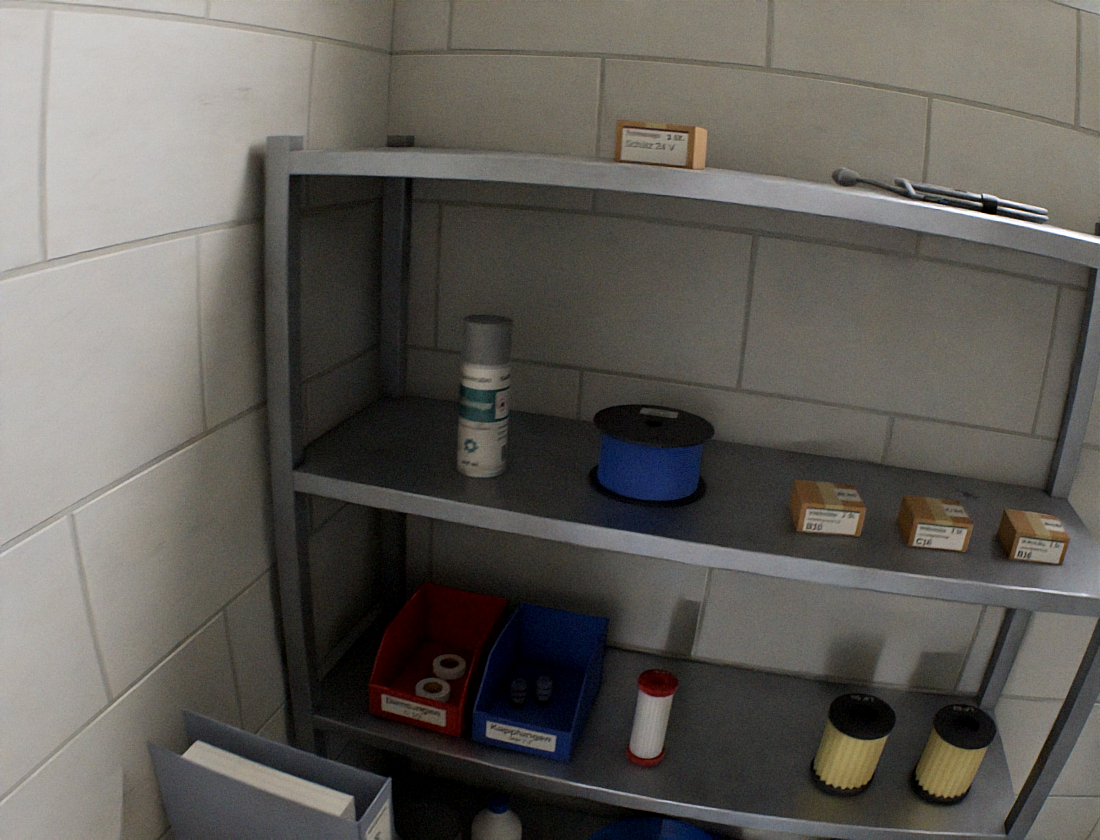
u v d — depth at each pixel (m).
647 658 1.452
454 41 1.249
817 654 1.387
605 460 1.100
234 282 1.000
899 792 1.091
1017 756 1.328
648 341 1.313
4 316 0.643
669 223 1.249
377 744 1.221
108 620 0.836
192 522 0.982
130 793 0.877
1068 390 1.128
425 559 1.554
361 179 1.276
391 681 1.328
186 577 0.980
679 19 1.144
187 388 0.940
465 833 1.551
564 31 1.198
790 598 1.371
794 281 1.218
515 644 1.385
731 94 1.159
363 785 0.877
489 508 1.036
